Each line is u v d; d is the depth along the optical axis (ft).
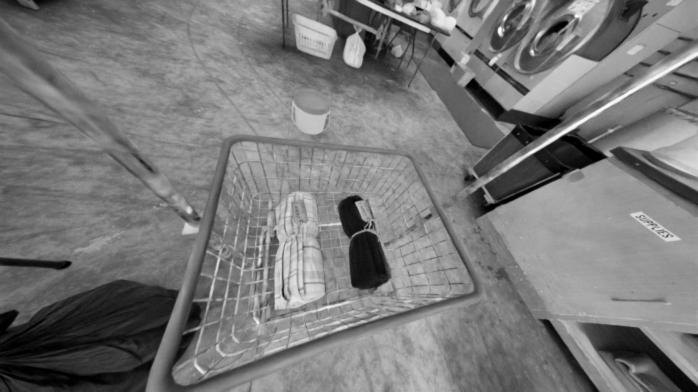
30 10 4.745
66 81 0.554
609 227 3.336
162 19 6.227
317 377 2.579
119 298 1.701
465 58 13.648
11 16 4.500
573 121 1.160
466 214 5.483
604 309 3.370
